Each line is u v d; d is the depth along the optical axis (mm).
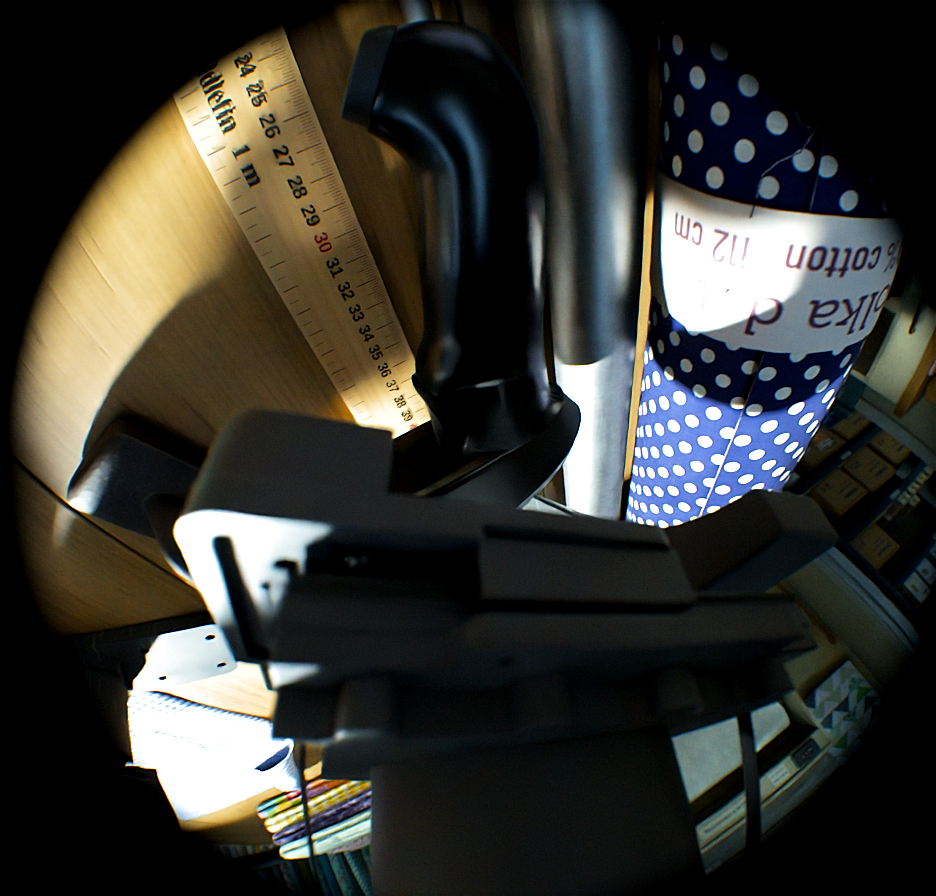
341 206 139
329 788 569
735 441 161
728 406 154
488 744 53
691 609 58
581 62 99
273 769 419
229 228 131
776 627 51
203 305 143
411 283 175
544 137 121
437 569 54
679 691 50
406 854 51
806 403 142
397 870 50
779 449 162
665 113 110
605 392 192
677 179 117
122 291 126
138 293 129
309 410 192
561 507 141
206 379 160
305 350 173
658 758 59
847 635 2220
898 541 2541
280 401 182
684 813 56
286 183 126
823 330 116
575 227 137
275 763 466
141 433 150
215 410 170
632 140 117
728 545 78
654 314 164
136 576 203
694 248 122
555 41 96
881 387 1042
